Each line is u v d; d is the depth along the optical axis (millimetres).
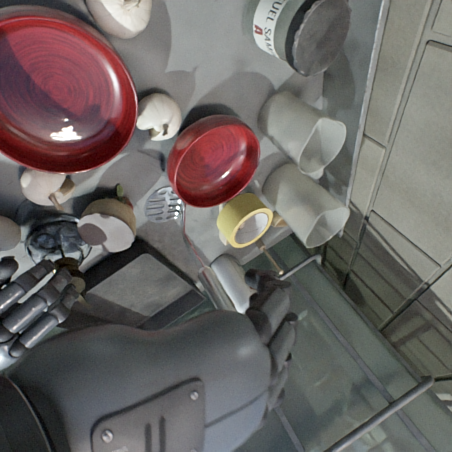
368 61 369
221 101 404
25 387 81
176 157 371
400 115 467
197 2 304
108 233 392
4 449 63
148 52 315
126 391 90
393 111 467
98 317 620
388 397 651
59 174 331
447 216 492
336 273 1174
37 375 83
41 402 78
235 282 652
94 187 401
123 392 89
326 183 658
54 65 273
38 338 284
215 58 356
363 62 377
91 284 482
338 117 486
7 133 283
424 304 713
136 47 306
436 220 520
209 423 109
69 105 303
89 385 86
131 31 263
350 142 496
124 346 96
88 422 83
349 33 371
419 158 476
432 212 517
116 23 251
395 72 425
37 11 214
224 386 111
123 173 408
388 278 802
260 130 462
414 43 378
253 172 457
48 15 216
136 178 425
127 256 488
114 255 503
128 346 97
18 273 441
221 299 365
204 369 106
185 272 679
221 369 111
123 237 398
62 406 81
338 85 443
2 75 257
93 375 87
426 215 535
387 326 1001
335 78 440
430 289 655
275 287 169
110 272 481
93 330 99
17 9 211
